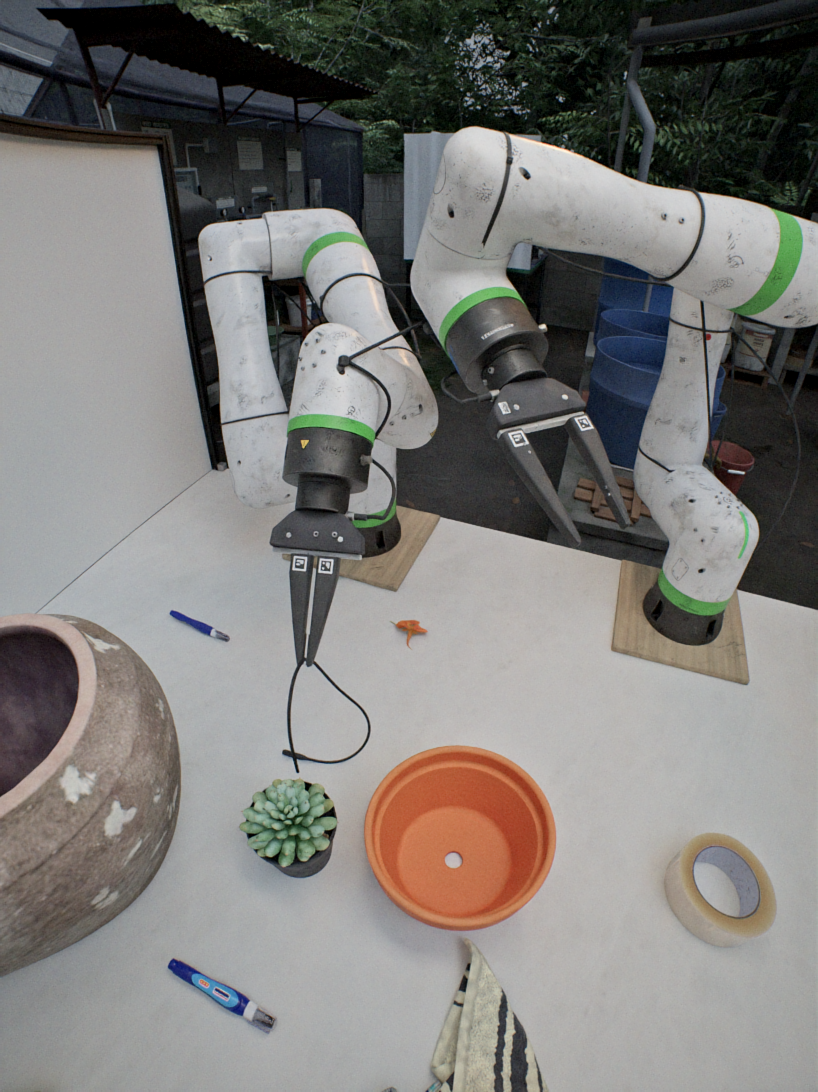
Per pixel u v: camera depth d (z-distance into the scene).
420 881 0.566
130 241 0.909
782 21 2.496
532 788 0.564
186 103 2.758
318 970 0.491
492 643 0.886
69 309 0.833
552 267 4.993
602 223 0.465
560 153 0.438
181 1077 0.421
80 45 2.085
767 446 3.178
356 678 0.826
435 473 2.767
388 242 5.418
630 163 12.338
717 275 0.499
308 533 0.584
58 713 0.652
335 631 0.906
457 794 0.632
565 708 0.777
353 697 0.796
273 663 0.847
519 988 0.476
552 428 3.237
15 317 0.743
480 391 0.571
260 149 3.365
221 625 0.912
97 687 0.464
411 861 0.586
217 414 2.808
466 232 0.480
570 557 1.070
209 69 2.657
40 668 0.628
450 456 2.917
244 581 1.006
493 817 0.621
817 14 2.457
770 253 0.479
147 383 1.067
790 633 0.883
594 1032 0.446
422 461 2.869
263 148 3.395
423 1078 0.421
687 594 0.816
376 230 5.379
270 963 0.494
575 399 0.516
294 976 0.485
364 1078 0.421
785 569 2.144
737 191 5.644
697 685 0.800
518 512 2.484
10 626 0.519
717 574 0.769
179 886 0.554
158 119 2.512
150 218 0.934
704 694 0.784
